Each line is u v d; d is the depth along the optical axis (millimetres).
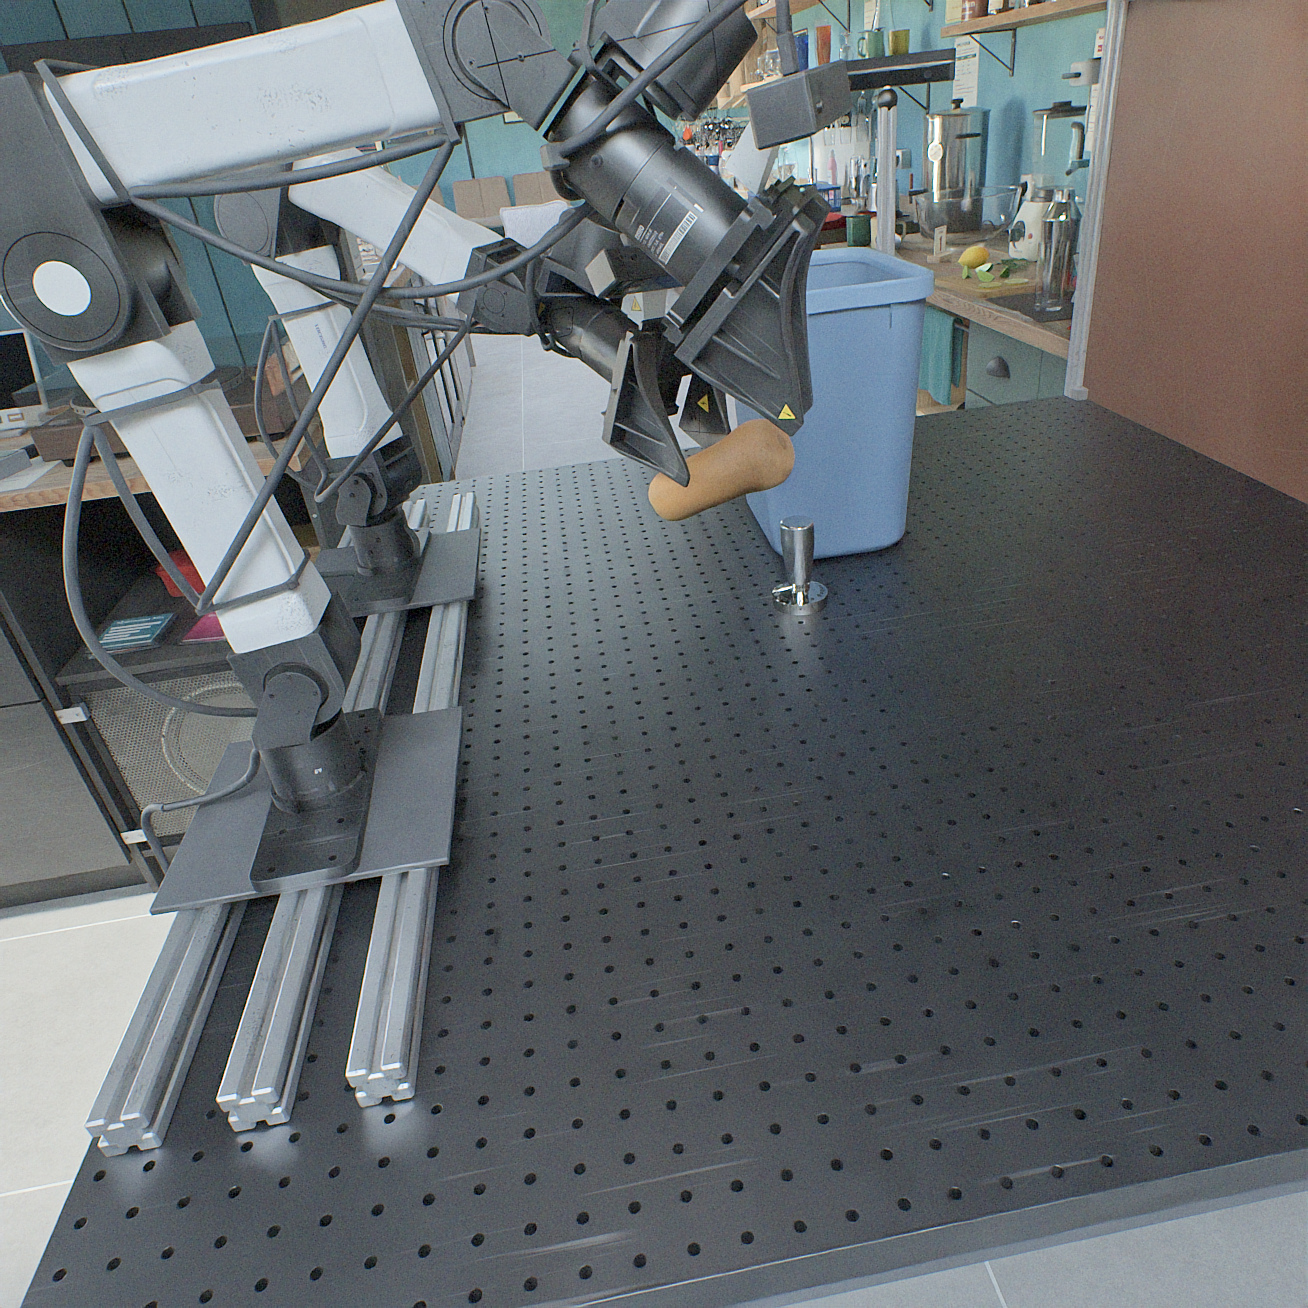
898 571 1023
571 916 624
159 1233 465
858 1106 488
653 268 723
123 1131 494
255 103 466
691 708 827
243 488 566
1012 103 3045
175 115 464
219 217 851
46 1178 1472
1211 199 1143
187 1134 511
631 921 615
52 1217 1416
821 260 1121
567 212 770
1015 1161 455
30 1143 1528
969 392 2405
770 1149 472
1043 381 2027
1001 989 542
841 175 4788
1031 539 1060
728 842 672
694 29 450
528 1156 481
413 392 803
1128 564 985
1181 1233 1246
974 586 975
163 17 1749
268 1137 505
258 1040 530
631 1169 470
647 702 843
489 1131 495
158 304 528
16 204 457
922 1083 495
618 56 484
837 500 1019
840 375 942
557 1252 439
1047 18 2598
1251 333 1113
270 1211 469
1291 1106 466
